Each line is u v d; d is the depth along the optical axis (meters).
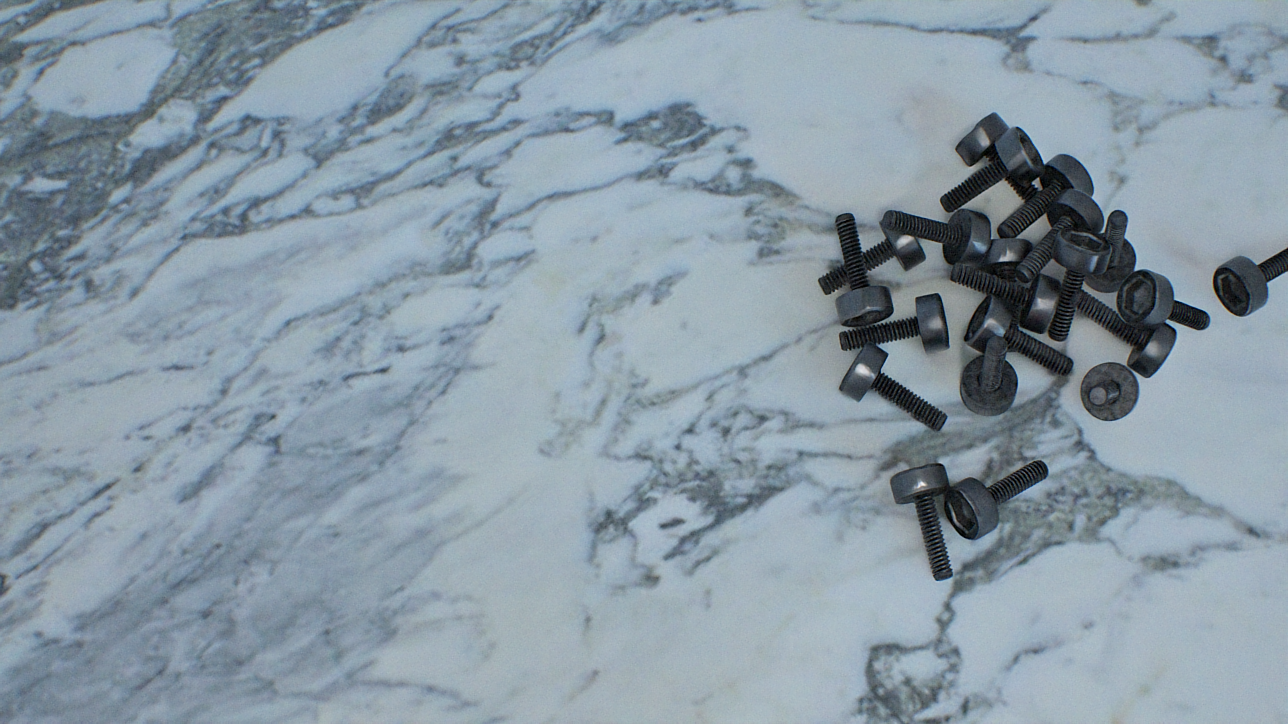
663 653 1.118
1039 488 1.141
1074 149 1.188
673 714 1.110
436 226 1.174
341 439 1.144
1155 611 1.125
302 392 1.151
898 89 1.196
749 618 1.122
